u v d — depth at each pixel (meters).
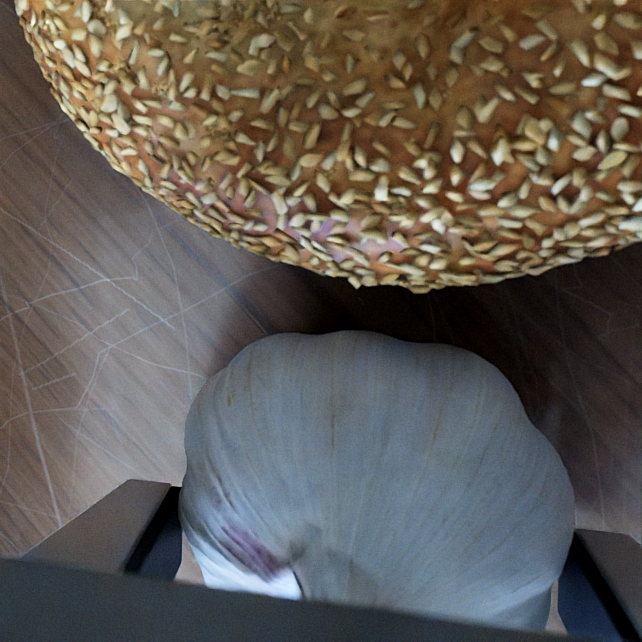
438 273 0.110
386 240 0.107
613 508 0.141
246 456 0.123
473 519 0.113
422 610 0.112
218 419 0.130
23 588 0.051
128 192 0.161
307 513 0.116
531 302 0.139
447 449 0.115
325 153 0.107
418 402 0.120
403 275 0.113
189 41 0.109
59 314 0.172
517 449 0.118
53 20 0.116
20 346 0.177
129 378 0.169
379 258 0.110
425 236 0.105
